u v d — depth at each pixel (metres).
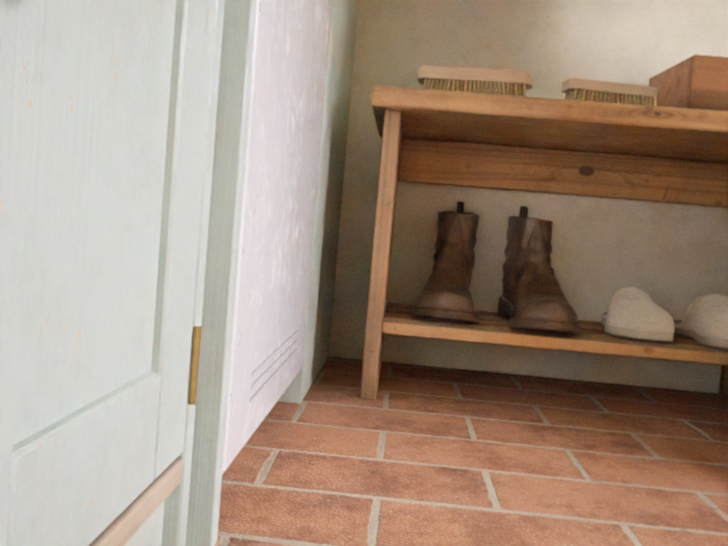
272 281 0.703
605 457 0.882
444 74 1.062
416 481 0.739
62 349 0.326
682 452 0.935
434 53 1.364
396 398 1.101
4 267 0.259
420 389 1.179
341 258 1.397
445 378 1.288
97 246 0.353
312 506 0.650
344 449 0.825
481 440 0.910
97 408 0.356
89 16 0.323
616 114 1.011
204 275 0.526
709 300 1.165
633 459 0.884
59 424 0.322
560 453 0.883
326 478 0.725
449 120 1.105
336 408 1.009
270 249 0.677
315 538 0.584
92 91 0.333
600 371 1.380
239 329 0.573
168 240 0.443
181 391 0.494
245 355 0.605
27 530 0.294
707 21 1.332
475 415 1.037
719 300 1.161
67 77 0.308
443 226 1.263
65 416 0.335
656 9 1.336
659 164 1.322
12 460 0.279
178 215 0.453
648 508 0.718
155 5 0.402
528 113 1.018
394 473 0.758
